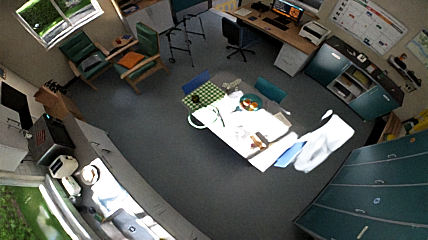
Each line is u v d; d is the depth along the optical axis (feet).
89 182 4.322
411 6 2.420
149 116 8.310
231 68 9.331
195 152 7.701
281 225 6.509
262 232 6.418
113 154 6.269
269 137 5.491
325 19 6.370
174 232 4.473
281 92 5.951
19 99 4.568
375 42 5.259
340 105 8.589
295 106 8.522
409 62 4.442
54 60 6.933
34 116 5.339
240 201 6.941
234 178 7.299
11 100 3.955
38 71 6.497
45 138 3.860
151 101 8.604
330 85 8.680
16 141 2.627
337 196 5.439
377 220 2.852
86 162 4.574
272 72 9.269
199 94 6.030
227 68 9.330
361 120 8.276
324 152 7.664
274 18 7.777
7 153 2.280
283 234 6.347
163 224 4.474
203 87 6.131
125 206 4.154
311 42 7.146
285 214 6.688
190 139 7.910
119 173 5.291
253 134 5.440
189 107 5.857
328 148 7.732
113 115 8.339
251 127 5.606
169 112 8.382
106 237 3.765
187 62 9.497
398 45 4.384
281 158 5.690
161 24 9.582
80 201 4.066
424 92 4.561
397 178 3.353
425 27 2.556
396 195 2.921
